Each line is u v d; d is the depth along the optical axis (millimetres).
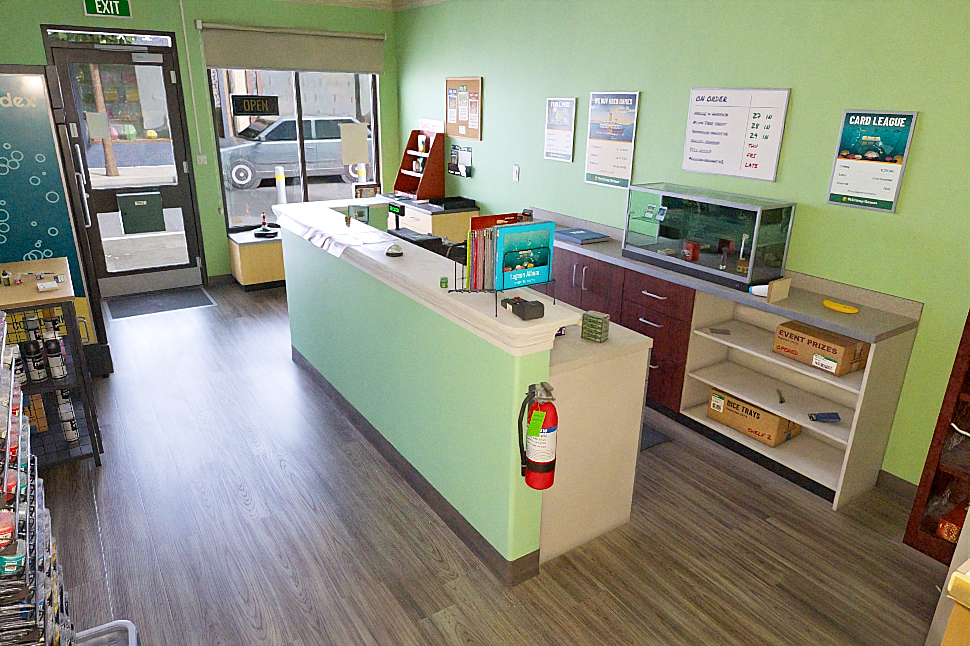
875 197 2996
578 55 4466
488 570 2617
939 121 2741
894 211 2940
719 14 3513
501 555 2529
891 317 2955
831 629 2358
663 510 3017
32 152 3689
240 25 5715
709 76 3632
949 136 2720
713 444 3599
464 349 2494
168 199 5894
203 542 2747
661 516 2974
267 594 2471
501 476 2426
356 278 3315
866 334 2750
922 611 2449
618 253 4056
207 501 3019
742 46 3433
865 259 3094
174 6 5465
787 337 3187
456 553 2710
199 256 6208
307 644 2251
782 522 2948
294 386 4205
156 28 5439
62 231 3881
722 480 3262
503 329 2161
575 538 2738
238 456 3393
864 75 2956
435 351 2705
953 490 2937
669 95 3884
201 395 4058
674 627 2353
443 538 2799
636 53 4038
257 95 6065
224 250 6277
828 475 3111
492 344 2315
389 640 2274
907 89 2820
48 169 3754
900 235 2946
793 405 3281
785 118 3295
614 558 2698
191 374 4352
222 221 6188
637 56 4036
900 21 2797
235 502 3016
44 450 3130
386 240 3330
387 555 2690
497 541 2541
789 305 3099
